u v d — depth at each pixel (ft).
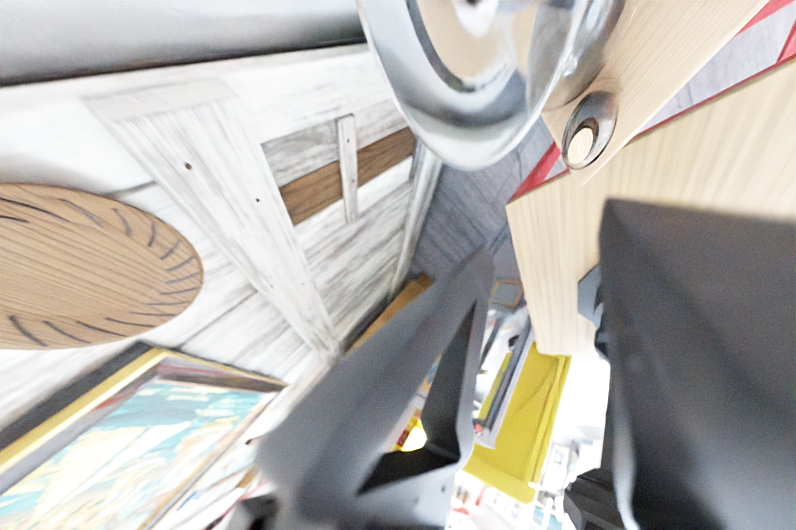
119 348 0.982
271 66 0.824
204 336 1.327
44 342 0.704
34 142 0.535
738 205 0.806
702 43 0.423
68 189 0.572
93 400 0.916
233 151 0.820
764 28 1.409
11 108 0.492
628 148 0.802
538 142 2.327
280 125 0.966
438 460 0.191
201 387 1.511
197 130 0.706
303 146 1.147
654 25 0.428
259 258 1.225
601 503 0.731
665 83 0.475
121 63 0.596
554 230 1.157
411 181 2.416
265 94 0.855
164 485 1.884
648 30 0.434
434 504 0.165
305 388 3.987
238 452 2.770
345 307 3.099
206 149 0.753
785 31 1.391
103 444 1.143
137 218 0.712
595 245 1.134
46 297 0.673
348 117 1.242
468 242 3.798
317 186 1.395
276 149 1.044
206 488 2.585
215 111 0.714
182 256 0.898
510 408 4.582
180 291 0.977
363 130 1.420
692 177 0.796
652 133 0.751
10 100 0.491
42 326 0.692
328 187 1.478
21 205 0.528
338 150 1.344
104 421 1.070
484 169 2.754
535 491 3.621
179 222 0.881
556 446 11.868
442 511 0.177
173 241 0.837
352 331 4.251
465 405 0.194
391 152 1.827
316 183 1.373
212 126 0.730
